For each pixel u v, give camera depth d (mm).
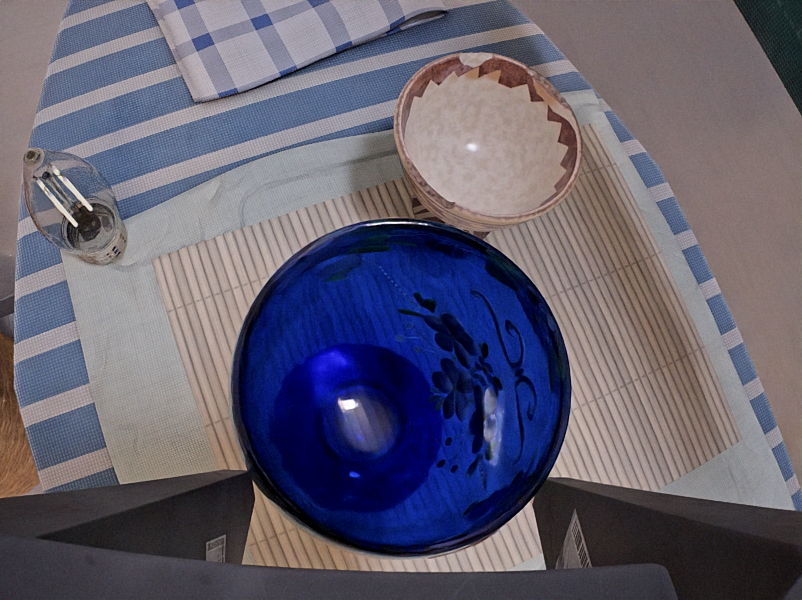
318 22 313
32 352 255
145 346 263
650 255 307
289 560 244
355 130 308
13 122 629
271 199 290
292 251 280
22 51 538
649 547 78
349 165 300
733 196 390
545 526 131
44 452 245
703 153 403
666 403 286
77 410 252
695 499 88
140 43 305
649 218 317
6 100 590
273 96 307
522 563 261
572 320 290
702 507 78
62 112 288
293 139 302
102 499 73
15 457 838
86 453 248
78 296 264
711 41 356
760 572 52
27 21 506
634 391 285
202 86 297
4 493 884
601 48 466
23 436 854
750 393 301
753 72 334
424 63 325
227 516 115
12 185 737
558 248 300
